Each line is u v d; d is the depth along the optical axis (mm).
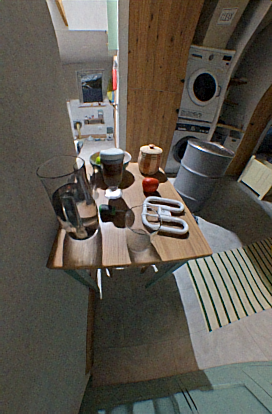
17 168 203
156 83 1064
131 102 1203
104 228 325
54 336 245
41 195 286
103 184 481
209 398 311
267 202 1496
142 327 622
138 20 670
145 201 381
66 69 2331
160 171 568
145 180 410
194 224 334
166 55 847
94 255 269
